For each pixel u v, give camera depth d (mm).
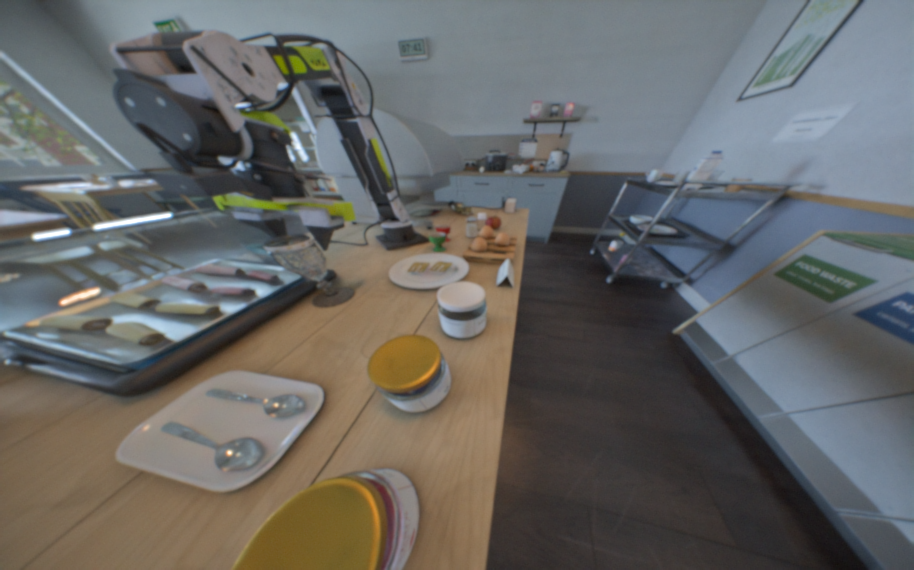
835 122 913
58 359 253
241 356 292
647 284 1668
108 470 187
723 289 1257
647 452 726
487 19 1609
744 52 1422
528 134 2090
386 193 524
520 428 790
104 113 2493
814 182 946
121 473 185
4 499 171
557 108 1827
